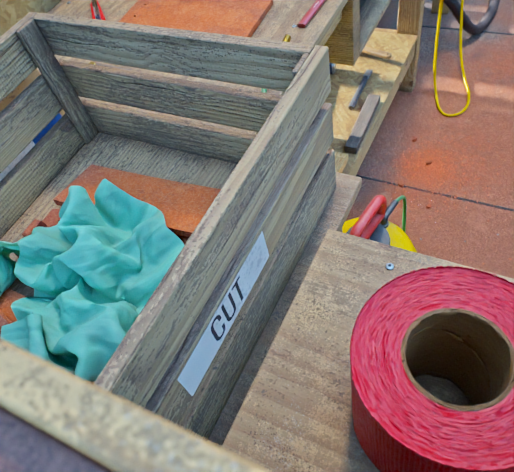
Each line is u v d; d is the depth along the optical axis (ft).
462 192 5.113
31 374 0.401
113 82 2.052
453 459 0.869
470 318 1.030
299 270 1.814
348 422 1.314
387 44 5.490
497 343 1.010
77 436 0.364
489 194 5.038
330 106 1.664
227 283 1.318
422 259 1.563
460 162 5.353
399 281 1.092
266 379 1.423
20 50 1.952
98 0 3.374
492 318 1.007
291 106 1.363
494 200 4.984
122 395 1.000
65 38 1.958
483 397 1.169
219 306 1.301
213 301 1.291
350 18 3.217
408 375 0.968
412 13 5.320
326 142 1.732
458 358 1.199
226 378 1.503
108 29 1.803
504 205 4.928
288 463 1.281
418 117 5.872
